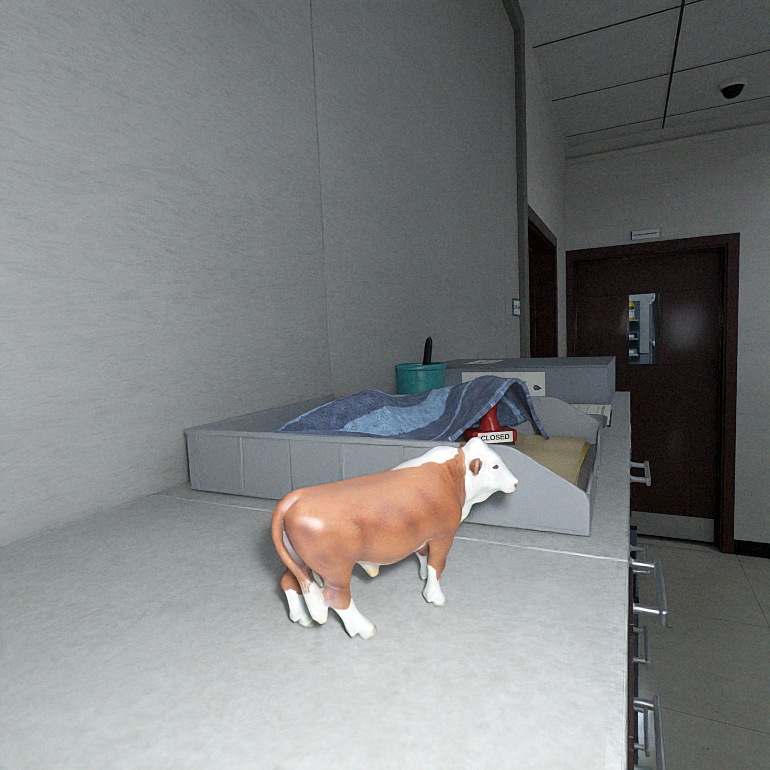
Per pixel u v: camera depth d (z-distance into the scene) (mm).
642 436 3596
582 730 174
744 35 2239
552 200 2988
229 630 244
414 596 269
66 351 411
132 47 465
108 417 444
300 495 222
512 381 480
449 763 163
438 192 1205
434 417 559
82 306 423
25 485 383
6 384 371
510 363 976
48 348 398
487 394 490
